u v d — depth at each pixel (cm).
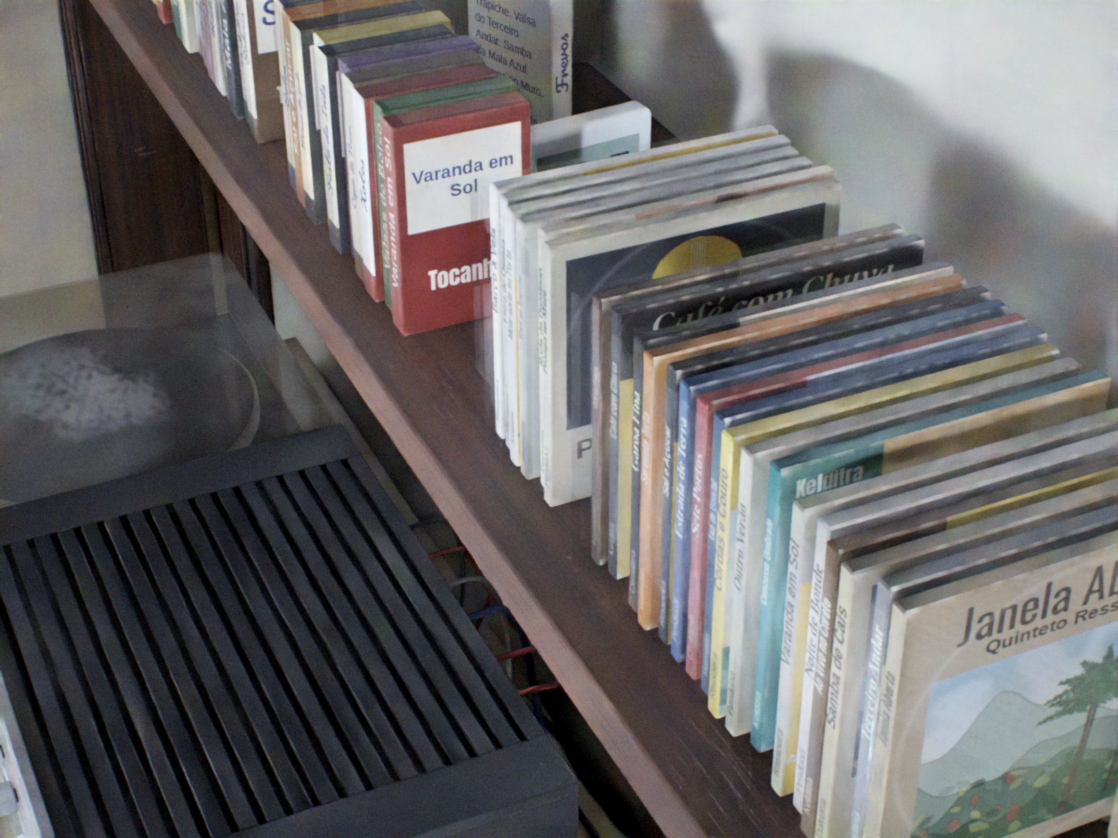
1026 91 81.6
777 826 65.0
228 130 110.9
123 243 320.2
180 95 115.0
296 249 98.9
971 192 87.1
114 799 113.1
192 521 135.8
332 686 121.3
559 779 114.3
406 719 118.7
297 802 112.8
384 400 88.2
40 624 126.5
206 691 122.3
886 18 90.1
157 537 135.8
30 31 303.5
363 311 93.6
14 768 119.2
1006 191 84.6
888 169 93.1
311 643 124.7
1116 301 79.4
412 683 121.5
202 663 123.2
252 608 127.8
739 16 103.2
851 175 96.4
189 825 111.3
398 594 128.9
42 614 127.3
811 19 96.4
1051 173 81.4
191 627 126.2
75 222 323.4
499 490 81.2
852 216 97.3
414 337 91.6
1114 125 76.8
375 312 93.6
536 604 75.1
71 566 131.7
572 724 157.2
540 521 79.4
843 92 95.3
